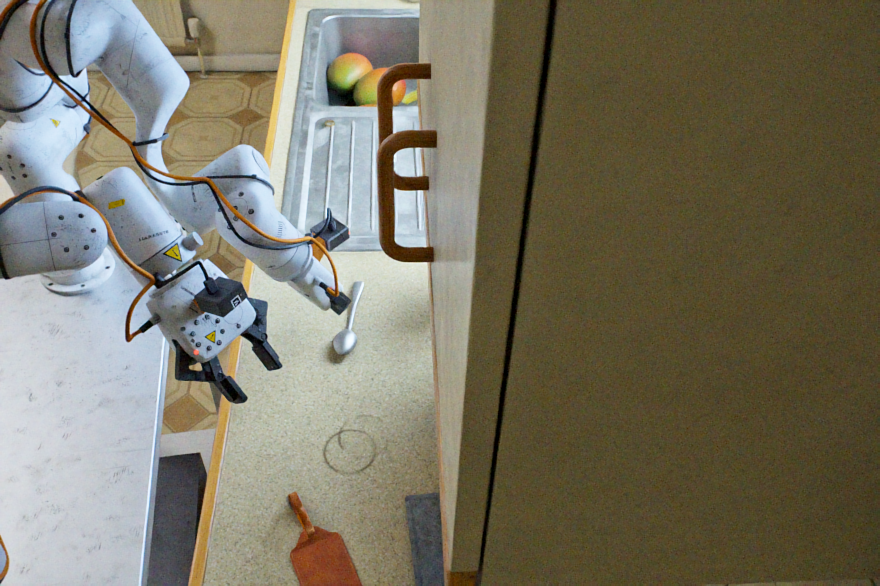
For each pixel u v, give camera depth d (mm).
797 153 299
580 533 484
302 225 1562
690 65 271
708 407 404
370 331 1374
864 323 367
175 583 1731
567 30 260
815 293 351
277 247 1097
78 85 1304
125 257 920
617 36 262
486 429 409
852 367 389
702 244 328
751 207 316
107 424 1251
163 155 3207
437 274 604
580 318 354
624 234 321
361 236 1546
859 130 293
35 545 1109
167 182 1077
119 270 1488
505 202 309
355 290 1430
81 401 1279
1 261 828
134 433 1241
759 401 403
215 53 3613
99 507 1152
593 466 435
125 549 1109
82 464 1200
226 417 1239
